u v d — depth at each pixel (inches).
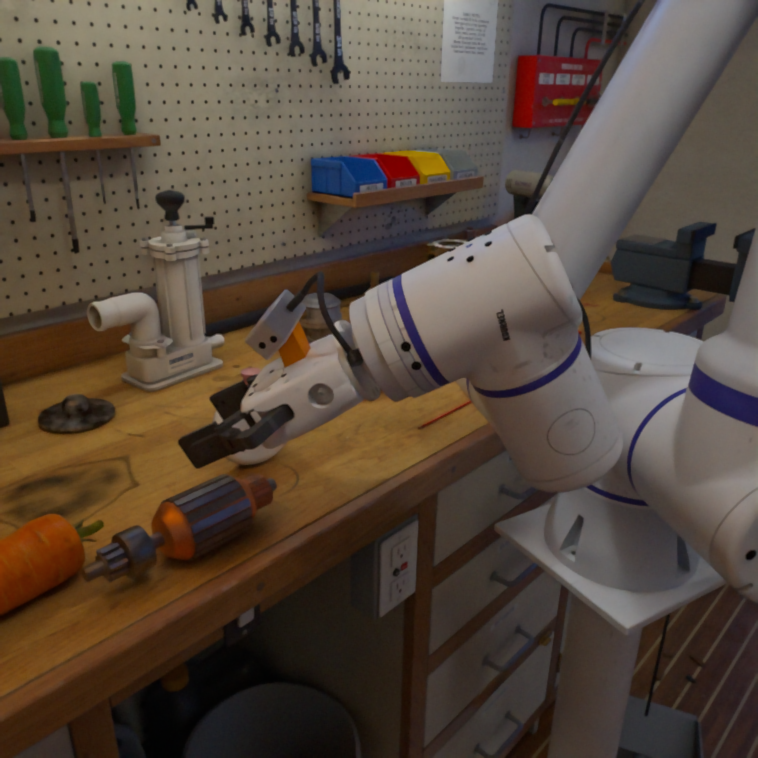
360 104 54.35
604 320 53.11
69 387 40.10
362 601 35.17
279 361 25.12
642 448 29.25
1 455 32.78
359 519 29.23
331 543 28.26
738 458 24.60
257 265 52.42
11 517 28.18
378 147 57.09
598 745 40.64
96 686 21.47
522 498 40.49
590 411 22.92
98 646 21.85
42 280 40.07
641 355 32.03
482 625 44.61
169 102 42.78
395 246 63.47
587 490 34.37
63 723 20.94
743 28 24.59
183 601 23.79
